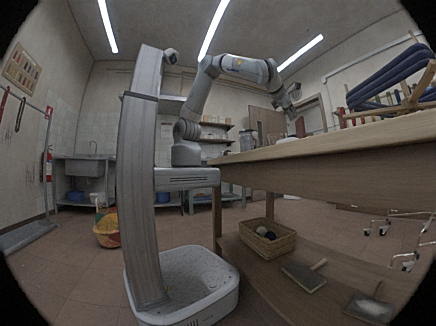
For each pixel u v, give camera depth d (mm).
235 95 3166
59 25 726
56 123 1318
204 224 1656
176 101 2080
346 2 861
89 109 1997
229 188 2908
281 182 404
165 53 639
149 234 345
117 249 907
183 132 533
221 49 2313
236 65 420
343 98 1866
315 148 260
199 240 1240
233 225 1615
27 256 320
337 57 1809
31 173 854
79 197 1556
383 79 180
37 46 544
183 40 2039
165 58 700
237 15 1561
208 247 1113
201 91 527
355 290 271
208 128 2848
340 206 1708
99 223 873
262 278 498
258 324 371
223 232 1424
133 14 1326
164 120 2534
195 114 560
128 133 334
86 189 1898
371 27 1002
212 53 2419
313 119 3848
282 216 1808
